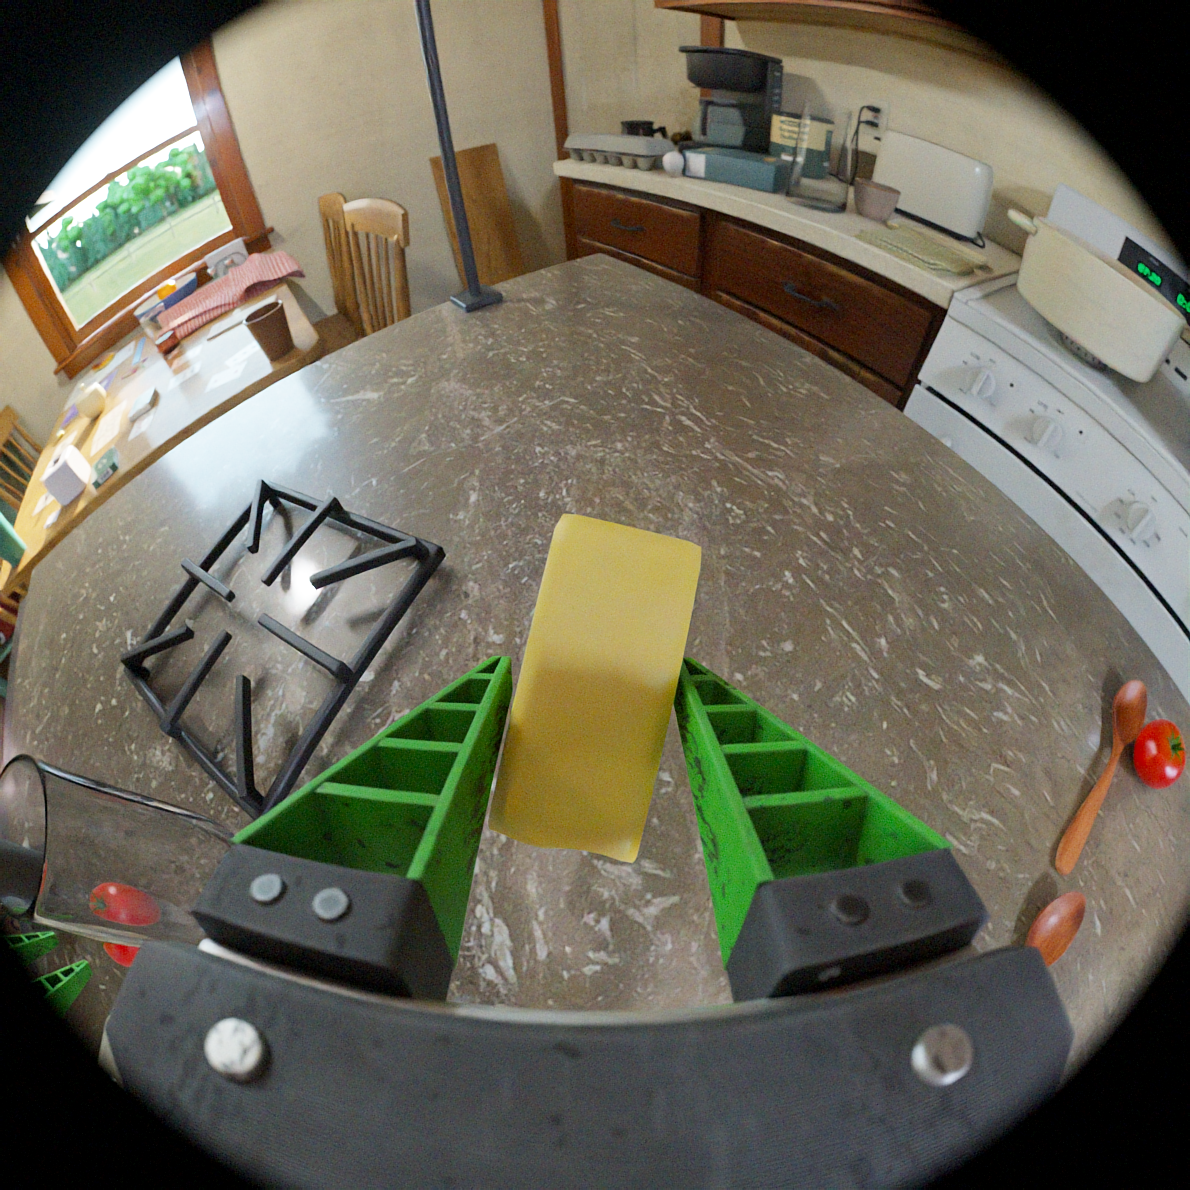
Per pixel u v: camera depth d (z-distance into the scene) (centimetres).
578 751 9.4
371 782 7.6
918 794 25.8
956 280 49.6
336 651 33.8
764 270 75.7
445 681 32.2
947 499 38.8
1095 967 15.8
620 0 86.5
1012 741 26.6
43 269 72.4
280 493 41.0
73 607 38.4
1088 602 31.8
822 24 57.9
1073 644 29.8
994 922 20.3
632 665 9.7
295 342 78.1
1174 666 35.8
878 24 45.4
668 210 83.1
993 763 26.0
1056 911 18.8
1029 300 40.9
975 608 32.6
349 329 142.8
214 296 110.5
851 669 30.9
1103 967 15.5
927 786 26.0
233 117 84.4
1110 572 42.7
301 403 52.9
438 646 33.6
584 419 46.0
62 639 35.9
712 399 47.0
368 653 31.5
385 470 44.1
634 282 64.2
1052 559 34.6
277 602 36.5
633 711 9.6
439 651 33.4
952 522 37.3
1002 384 48.0
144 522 44.5
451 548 38.3
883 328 63.8
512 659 32.8
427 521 40.0
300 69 84.3
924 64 50.1
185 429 67.5
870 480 40.2
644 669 9.7
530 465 42.8
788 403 46.5
